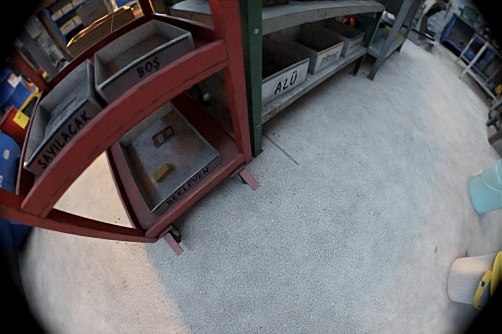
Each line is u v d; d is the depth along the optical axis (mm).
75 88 235
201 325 423
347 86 922
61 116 164
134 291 461
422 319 341
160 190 474
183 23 260
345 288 469
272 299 471
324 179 660
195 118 596
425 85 1016
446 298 353
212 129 570
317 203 618
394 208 587
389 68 1074
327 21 787
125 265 506
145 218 437
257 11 228
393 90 934
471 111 927
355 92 898
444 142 738
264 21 258
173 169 505
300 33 732
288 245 555
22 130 733
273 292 482
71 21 1465
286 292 480
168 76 176
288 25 302
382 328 368
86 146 144
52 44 1531
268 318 439
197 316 439
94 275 466
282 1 307
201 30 237
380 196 616
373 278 472
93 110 167
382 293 439
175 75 182
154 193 470
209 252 548
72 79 218
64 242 513
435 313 335
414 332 321
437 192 598
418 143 733
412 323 346
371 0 532
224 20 166
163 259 530
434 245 486
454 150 710
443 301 351
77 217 196
